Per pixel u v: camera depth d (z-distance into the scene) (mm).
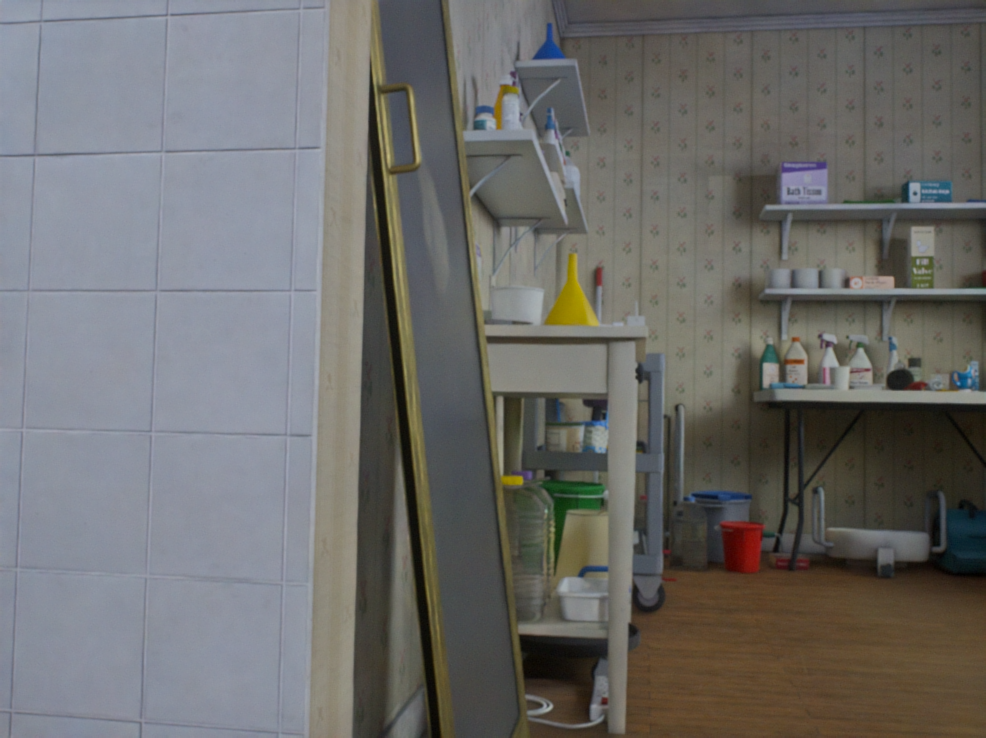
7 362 755
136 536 732
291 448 717
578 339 1916
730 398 4495
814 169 4301
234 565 719
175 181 742
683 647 2561
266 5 738
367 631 1500
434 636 1077
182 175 741
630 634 2348
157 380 735
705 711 2009
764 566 3973
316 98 728
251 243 730
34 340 753
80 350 746
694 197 4568
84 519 739
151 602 727
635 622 2859
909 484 4358
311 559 715
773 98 4536
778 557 3909
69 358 747
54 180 757
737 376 4496
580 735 1845
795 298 4403
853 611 3078
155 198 743
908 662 2442
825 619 2948
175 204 741
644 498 3911
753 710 2021
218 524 722
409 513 1083
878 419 4392
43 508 744
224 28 742
